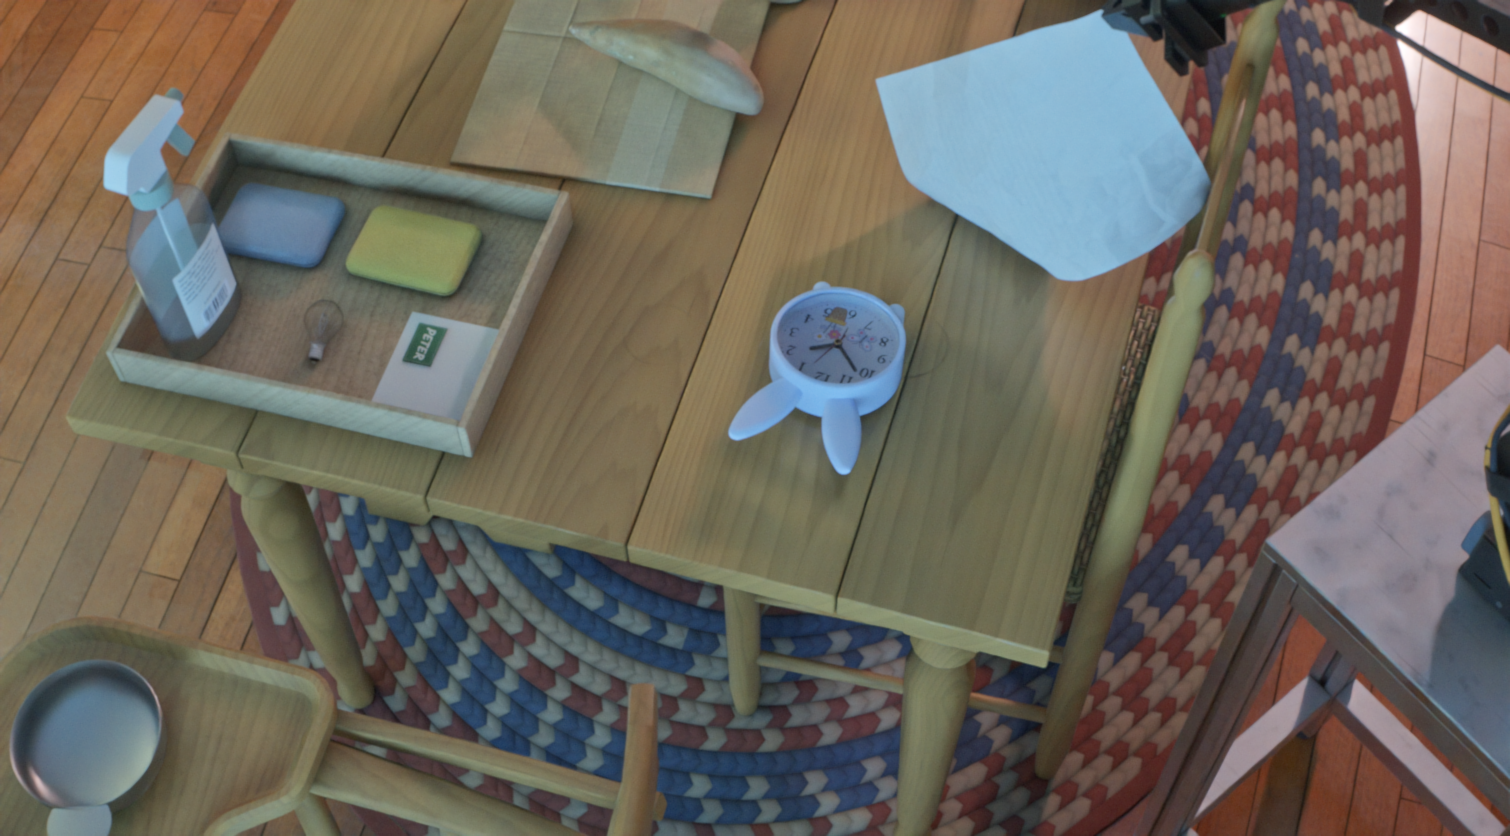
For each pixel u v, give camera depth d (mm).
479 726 2310
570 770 1460
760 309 1642
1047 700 2328
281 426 1600
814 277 1654
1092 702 2328
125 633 1506
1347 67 2696
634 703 1259
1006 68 1513
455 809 1481
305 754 1468
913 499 1577
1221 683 1782
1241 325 2522
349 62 1746
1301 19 2729
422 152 1704
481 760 1477
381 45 1753
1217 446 2455
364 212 1673
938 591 1548
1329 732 2324
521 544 2384
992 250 1667
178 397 1611
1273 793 2296
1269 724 2174
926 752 1954
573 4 1764
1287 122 2653
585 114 1713
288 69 1744
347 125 1717
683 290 1648
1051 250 1609
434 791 1486
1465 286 2563
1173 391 1530
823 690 2330
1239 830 2279
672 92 1723
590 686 2329
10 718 1491
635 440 1595
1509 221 2608
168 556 2396
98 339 2515
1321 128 2650
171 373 1582
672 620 2360
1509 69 2717
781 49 1749
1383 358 2509
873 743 2307
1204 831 2278
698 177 1687
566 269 1656
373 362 1616
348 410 1567
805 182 1691
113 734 1483
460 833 1484
